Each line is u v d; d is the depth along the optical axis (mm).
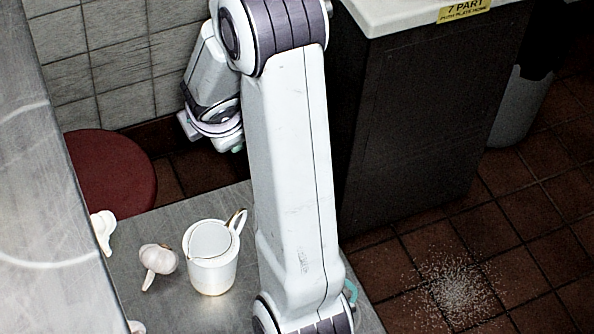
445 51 1730
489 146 2420
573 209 2307
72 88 2008
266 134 598
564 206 2312
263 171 634
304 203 626
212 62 667
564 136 2474
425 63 1733
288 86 571
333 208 642
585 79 2633
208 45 656
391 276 2146
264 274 721
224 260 1095
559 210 2303
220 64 663
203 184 2290
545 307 2109
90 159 1727
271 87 568
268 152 606
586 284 2156
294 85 573
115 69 2024
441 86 1824
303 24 556
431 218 2263
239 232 1166
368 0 1588
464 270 2168
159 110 2208
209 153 2356
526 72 2141
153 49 2029
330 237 653
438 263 2177
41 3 1768
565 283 2156
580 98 2578
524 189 2341
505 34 1775
